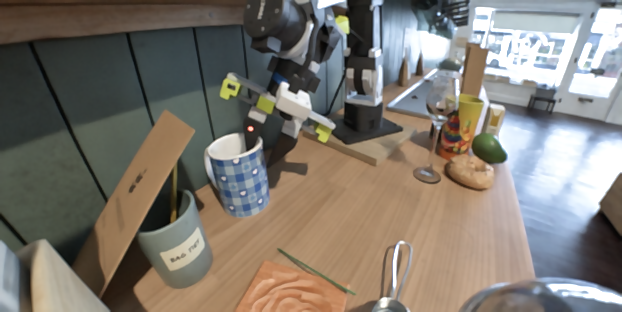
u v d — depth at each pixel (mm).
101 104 228
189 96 324
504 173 395
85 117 217
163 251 189
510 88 4417
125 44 232
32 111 176
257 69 425
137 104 263
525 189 1763
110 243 184
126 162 267
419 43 1592
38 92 177
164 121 244
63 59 187
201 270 227
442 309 194
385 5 872
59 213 212
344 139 484
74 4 176
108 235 194
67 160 210
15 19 145
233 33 357
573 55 3464
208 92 351
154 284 222
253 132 293
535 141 2673
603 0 2911
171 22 260
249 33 207
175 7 258
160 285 221
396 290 218
